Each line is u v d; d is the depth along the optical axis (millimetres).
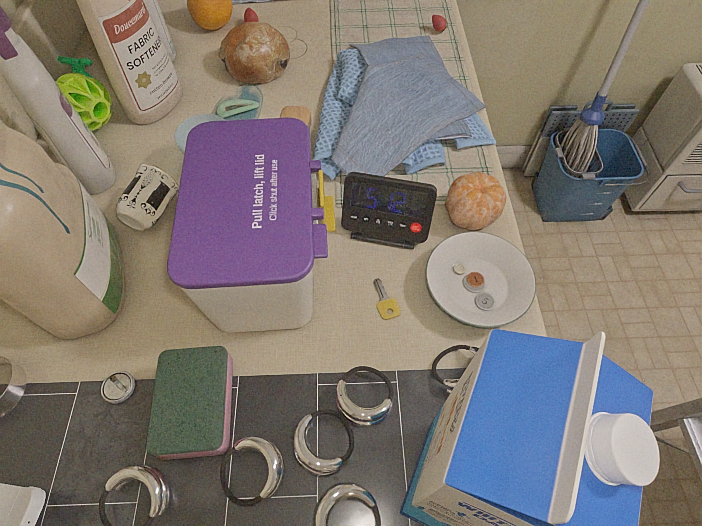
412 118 614
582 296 1542
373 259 539
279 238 402
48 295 414
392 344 485
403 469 419
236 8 805
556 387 212
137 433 437
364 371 470
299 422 421
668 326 1485
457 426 230
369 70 643
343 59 691
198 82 704
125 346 486
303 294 422
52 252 389
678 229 1681
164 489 402
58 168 427
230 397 446
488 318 481
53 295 417
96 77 711
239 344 486
